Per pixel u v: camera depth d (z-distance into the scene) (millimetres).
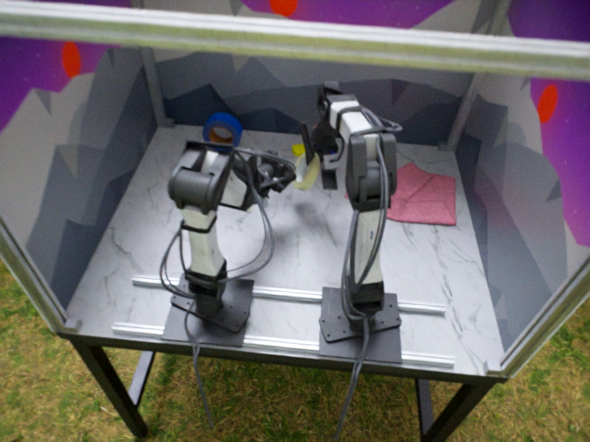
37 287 956
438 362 1057
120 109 1344
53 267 1063
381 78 1480
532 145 1052
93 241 1250
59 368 1869
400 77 1471
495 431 1759
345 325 1094
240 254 1279
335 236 1338
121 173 1392
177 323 1093
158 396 1805
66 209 1096
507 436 1748
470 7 1295
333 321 1101
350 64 1454
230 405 1789
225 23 523
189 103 1618
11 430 1698
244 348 1084
